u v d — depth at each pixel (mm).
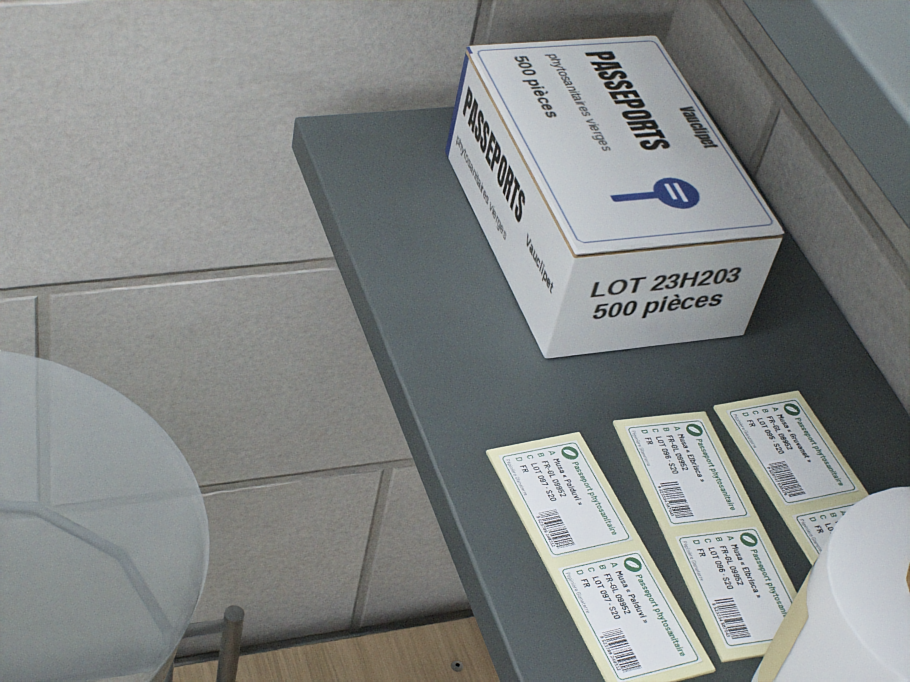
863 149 410
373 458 1237
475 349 810
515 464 759
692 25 992
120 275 1032
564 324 797
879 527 623
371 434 1216
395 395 797
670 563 735
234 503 1227
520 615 703
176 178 990
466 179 886
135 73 927
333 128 914
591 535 736
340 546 1304
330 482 1243
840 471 786
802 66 432
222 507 1226
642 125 838
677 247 782
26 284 1015
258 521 1251
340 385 1167
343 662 1326
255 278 1068
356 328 1130
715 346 837
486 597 708
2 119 923
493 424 777
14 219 976
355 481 1251
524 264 823
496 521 737
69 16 888
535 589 714
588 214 783
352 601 1364
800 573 742
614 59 875
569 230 773
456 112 889
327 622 1375
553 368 809
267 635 1363
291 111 979
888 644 586
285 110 977
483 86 848
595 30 1003
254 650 1373
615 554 731
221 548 1261
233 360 1117
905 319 823
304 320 1109
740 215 799
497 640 700
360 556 1322
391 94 992
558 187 794
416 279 839
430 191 889
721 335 840
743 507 761
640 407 799
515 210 826
